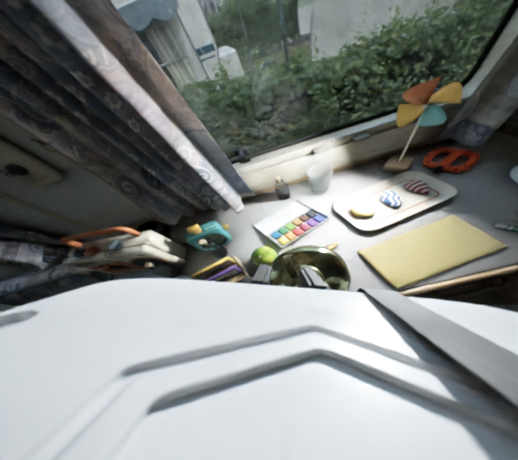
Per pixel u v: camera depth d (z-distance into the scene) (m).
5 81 0.226
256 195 0.630
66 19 0.189
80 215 0.565
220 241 0.522
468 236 0.383
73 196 0.498
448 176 0.493
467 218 0.416
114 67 0.229
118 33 0.238
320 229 0.490
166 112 0.326
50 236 0.578
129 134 0.317
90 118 0.289
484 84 0.404
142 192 0.459
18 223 0.543
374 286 0.379
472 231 0.387
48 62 0.223
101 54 0.217
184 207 0.541
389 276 0.374
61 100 0.257
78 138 0.307
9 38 0.196
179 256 0.513
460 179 0.479
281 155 0.497
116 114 0.275
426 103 0.377
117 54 0.253
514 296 0.830
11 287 0.635
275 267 0.185
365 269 0.403
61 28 0.189
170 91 0.294
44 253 0.639
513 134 0.549
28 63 0.227
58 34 0.210
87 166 0.343
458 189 0.463
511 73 0.366
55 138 0.298
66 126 0.283
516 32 0.373
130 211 0.593
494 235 0.382
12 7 0.182
